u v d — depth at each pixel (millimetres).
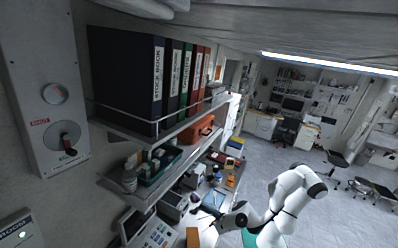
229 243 1988
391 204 3070
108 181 735
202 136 1240
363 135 3883
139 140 518
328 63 1296
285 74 4419
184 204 1166
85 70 551
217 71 1667
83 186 675
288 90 4494
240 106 2959
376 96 3952
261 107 4842
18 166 467
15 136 442
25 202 508
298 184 852
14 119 431
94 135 651
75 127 525
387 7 203
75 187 644
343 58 916
